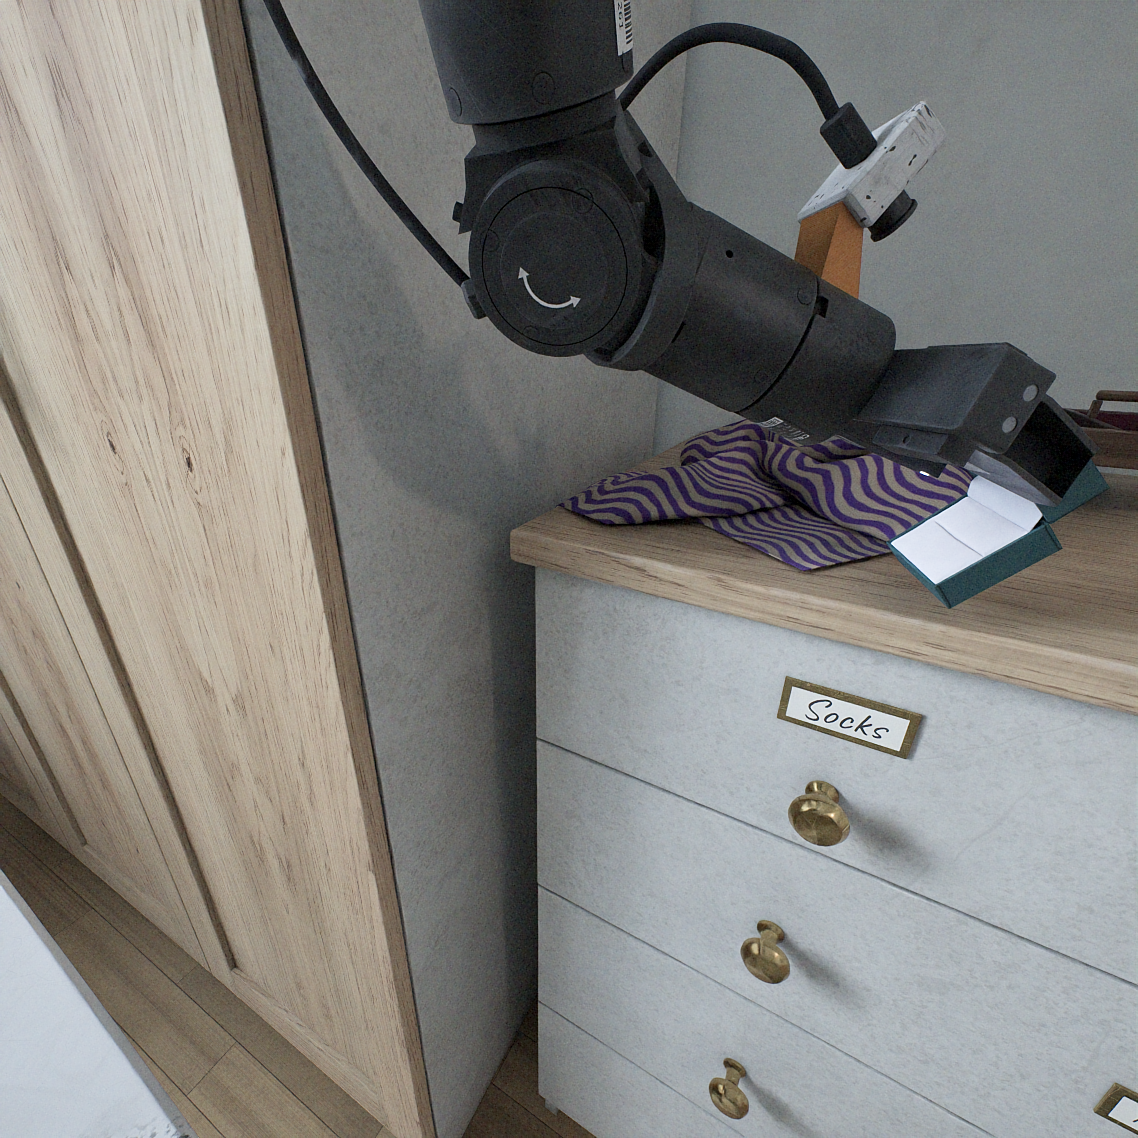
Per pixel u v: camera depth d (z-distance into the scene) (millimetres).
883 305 633
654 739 399
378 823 433
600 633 388
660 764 405
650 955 493
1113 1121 333
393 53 301
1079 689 250
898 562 340
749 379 203
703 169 669
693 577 321
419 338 359
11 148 332
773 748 354
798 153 621
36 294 380
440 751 486
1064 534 395
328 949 579
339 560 343
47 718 780
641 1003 526
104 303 346
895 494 378
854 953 383
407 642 414
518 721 610
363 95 290
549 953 574
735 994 458
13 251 373
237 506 344
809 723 333
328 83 273
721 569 323
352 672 373
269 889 600
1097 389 575
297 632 365
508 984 759
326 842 465
